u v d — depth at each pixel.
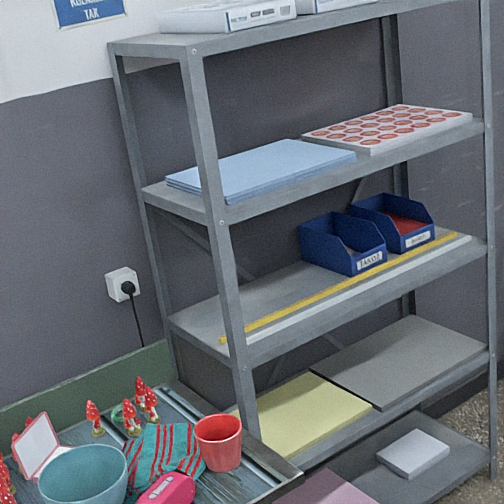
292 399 2.411
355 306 2.123
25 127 1.882
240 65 2.197
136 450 1.751
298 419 2.306
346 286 2.247
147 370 2.019
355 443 2.886
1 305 1.955
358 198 2.590
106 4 1.923
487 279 2.481
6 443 1.833
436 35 2.623
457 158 2.835
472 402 3.204
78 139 1.969
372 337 2.703
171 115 2.108
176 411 1.918
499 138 2.951
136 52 1.824
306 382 2.492
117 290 2.081
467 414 3.132
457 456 2.717
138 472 1.649
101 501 1.476
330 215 2.503
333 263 2.346
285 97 2.316
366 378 2.463
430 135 2.180
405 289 2.217
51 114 1.913
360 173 2.005
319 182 1.931
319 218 2.477
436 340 2.622
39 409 1.863
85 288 2.082
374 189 2.624
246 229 2.349
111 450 1.611
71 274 2.048
